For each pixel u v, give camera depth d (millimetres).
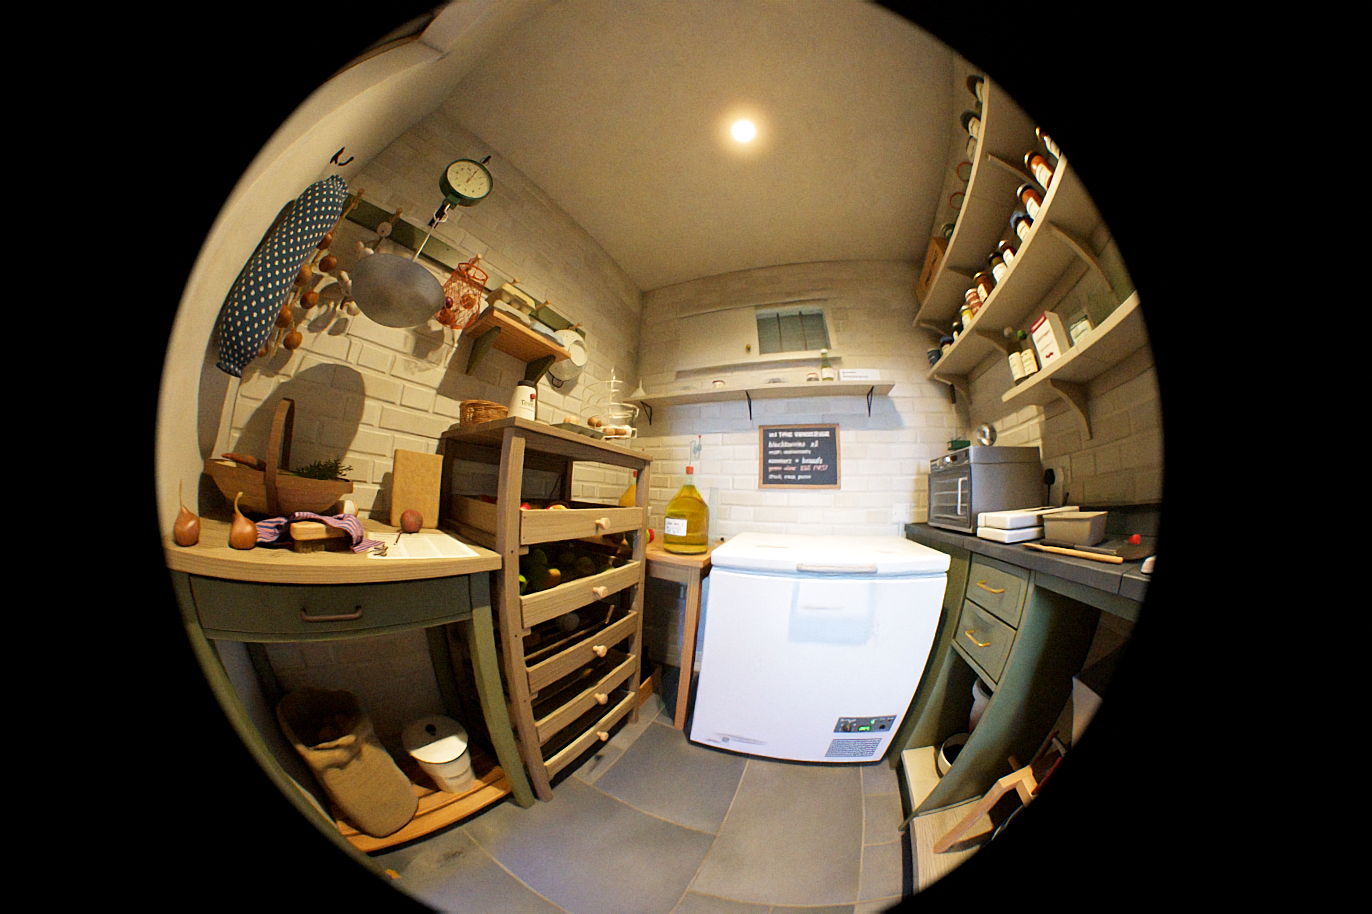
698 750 699
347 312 353
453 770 285
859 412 1128
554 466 1095
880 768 374
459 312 650
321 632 152
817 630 645
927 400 957
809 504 1190
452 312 602
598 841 262
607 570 838
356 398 447
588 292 1294
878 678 516
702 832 310
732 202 984
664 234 1250
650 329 1727
